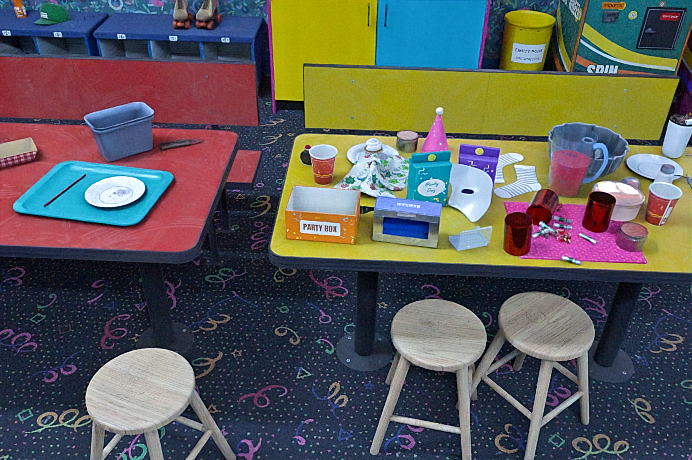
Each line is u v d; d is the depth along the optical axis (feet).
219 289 9.202
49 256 6.010
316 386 7.794
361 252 5.967
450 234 6.219
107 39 14.169
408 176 6.514
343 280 9.407
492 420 7.429
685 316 8.901
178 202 6.596
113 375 5.978
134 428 5.509
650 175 7.184
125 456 6.967
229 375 7.912
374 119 9.008
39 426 7.263
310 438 7.191
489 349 6.961
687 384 7.913
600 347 7.998
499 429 7.329
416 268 5.890
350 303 9.007
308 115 9.019
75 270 9.494
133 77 8.810
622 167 7.324
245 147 12.620
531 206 6.241
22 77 8.884
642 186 6.995
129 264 9.627
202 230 6.206
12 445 7.056
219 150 7.495
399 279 9.445
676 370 8.095
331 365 8.071
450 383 7.865
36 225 6.231
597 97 8.671
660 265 5.881
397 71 8.589
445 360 6.189
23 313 8.740
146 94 8.947
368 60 13.090
